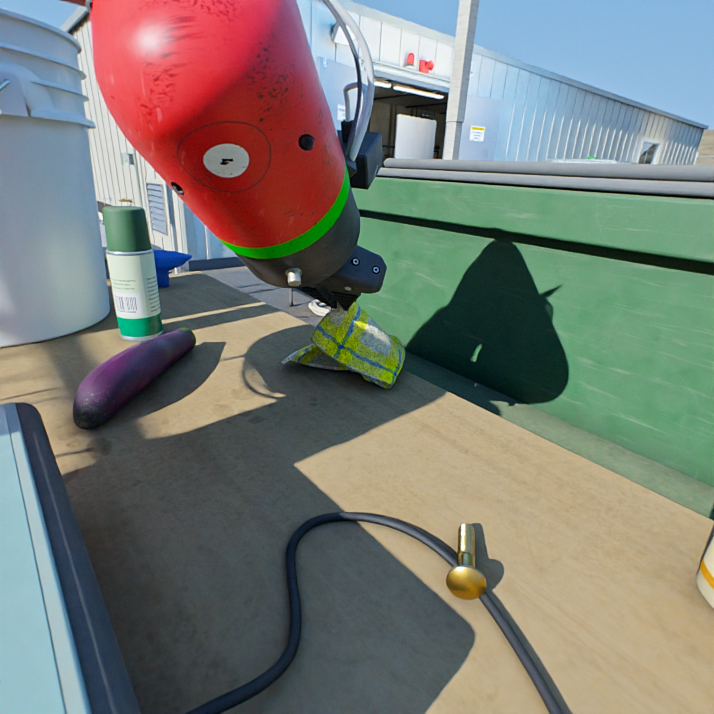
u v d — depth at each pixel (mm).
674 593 272
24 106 490
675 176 496
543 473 377
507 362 700
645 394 555
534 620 250
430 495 345
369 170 388
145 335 608
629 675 225
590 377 604
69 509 182
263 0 183
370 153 381
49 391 466
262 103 191
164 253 840
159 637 231
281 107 200
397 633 239
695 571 288
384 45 4896
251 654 225
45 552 154
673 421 537
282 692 210
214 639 231
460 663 226
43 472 197
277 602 253
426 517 322
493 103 6035
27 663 120
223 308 762
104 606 147
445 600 259
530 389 679
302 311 3308
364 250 387
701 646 242
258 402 467
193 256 4306
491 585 270
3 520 166
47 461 207
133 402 454
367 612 250
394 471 370
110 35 174
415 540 301
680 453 539
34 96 502
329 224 288
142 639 229
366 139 392
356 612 250
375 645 233
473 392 718
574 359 616
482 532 311
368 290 392
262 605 251
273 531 303
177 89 173
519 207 597
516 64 6263
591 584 275
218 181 218
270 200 240
